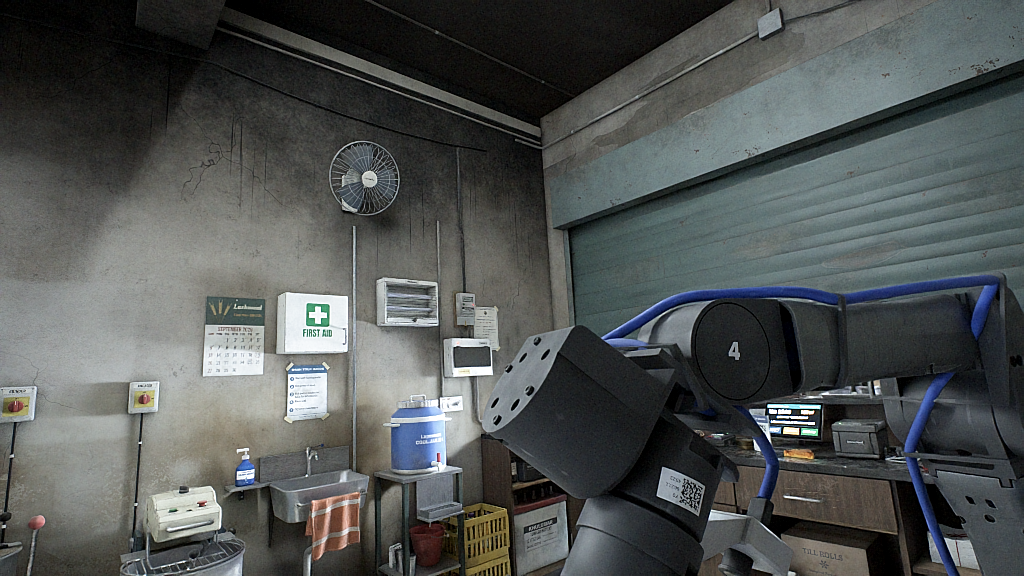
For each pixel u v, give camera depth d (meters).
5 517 1.730
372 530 2.731
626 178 3.226
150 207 2.307
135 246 2.247
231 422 2.380
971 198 2.051
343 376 2.764
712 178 2.947
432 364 3.143
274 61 2.797
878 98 2.205
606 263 3.484
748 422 0.261
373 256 2.999
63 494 1.967
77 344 2.066
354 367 2.789
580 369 0.233
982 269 1.997
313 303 2.580
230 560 1.757
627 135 3.479
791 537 2.046
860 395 2.063
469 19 2.987
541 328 3.812
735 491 2.010
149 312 2.241
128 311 2.193
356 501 2.300
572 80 3.668
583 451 0.226
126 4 2.376
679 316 0.287
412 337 3.082
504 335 3.563
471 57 3.343
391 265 3.067
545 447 0.227
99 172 2.205
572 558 0.241
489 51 3.291
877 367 0.312
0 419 1.846
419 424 2.652
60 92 2.162
